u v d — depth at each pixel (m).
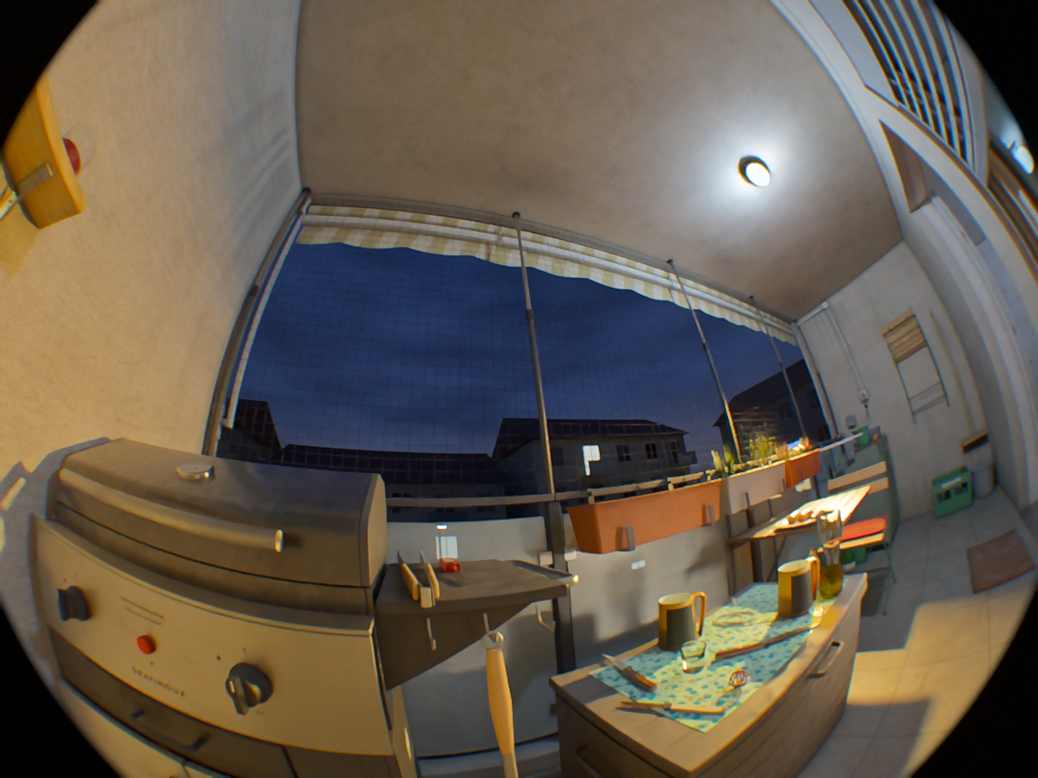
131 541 0.162
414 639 0.277
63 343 0.145
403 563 0.461
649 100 0.955
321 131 0.950
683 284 2.013
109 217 0.200
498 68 0.846
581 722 0.382
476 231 1.537
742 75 0.729
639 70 0.829
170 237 0.419
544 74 0.877
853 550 1.208
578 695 0.430
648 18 0.601
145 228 0.320
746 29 0.513
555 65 0.840
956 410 0.832
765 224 1.544
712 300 2.069
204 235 0.563
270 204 0.923
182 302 0.529
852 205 1.196
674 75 0.821
